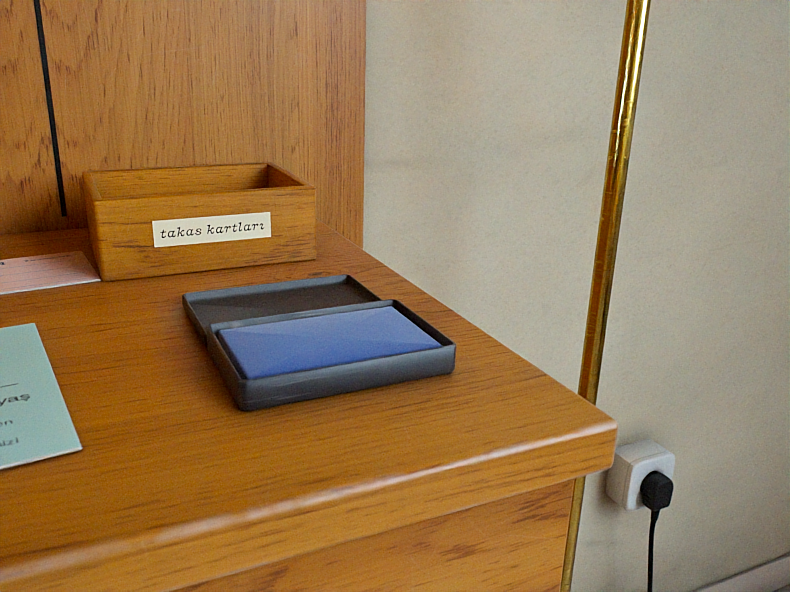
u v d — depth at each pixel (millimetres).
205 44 609
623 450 1021
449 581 329
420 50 715
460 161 774
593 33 794
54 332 402
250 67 630
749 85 916
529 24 757
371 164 732
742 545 1252
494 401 340
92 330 407
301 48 644
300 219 527
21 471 277
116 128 601
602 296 665
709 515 1181
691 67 867
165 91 607
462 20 724
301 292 465
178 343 393
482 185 795
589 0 778
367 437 307
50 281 477
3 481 271
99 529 247
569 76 798
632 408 1018
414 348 360
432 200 775
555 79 792
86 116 588
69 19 562
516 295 865
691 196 935
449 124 755
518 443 306
